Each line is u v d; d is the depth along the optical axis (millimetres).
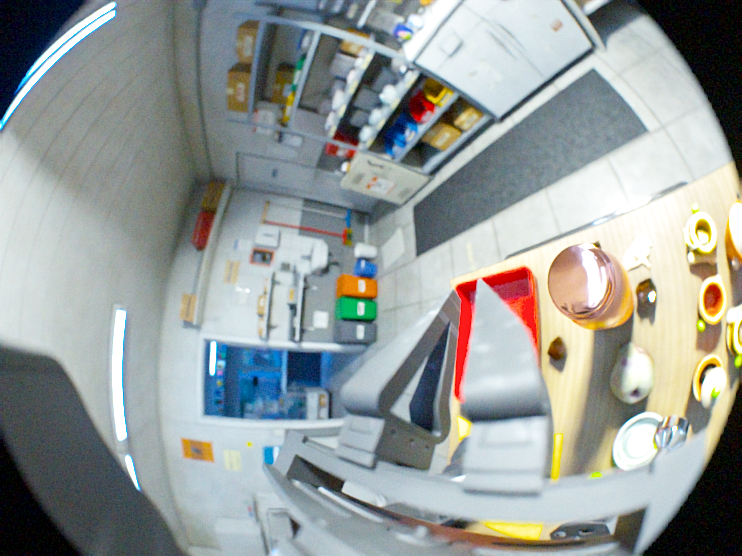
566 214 920
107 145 717
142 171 1255
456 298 117
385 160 1915
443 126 1515
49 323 441
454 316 111
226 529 1440
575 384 252
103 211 891
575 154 817
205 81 1232
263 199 2955
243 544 1397
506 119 1268
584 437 202
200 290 2157
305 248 3042
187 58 948
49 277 451
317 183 2926
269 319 2653
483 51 791
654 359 131
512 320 60
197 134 1802
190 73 1100
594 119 640
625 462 107
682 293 98
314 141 2135
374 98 1523
